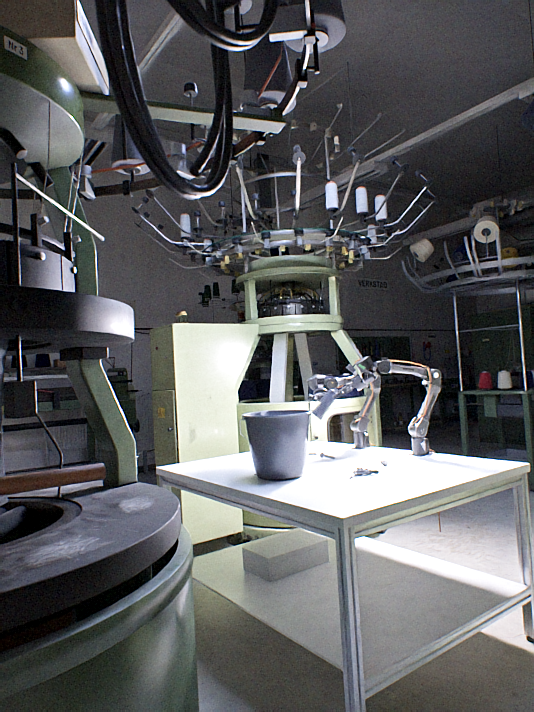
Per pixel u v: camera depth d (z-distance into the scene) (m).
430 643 1.757
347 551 1.563
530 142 8.275
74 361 1.521
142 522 1.172
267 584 2.330
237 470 2.432
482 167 9.350
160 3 4.756
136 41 5.266
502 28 5.399
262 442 2.128
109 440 1.575
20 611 0.830
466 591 2.139
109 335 1.194
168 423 3.323
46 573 0.885
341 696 1.870
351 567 1.577
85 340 1.289
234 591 2.275
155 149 0.506
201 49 5.454
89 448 6.067
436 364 10.542
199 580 2.422
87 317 1.080
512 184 10.345
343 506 1.677
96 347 1.530
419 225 10.529
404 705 1.800
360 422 2.857
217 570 2.534
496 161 8.978
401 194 10.240
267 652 2.196
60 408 5.592
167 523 1.160
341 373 8.955
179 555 1.217
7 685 0.788
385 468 2.270
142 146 0.507
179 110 1.463
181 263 7.335
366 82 6.266
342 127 7.496
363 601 2.102
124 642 0.949
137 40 5.251
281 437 2.109
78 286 1.519
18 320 0.950
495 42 5.629
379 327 9.630
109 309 1.154
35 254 1.149
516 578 2.794
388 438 8.634
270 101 1.749
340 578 1.577
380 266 9.761
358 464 2.404
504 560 3.056
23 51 1.108
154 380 3.521
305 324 3.668
